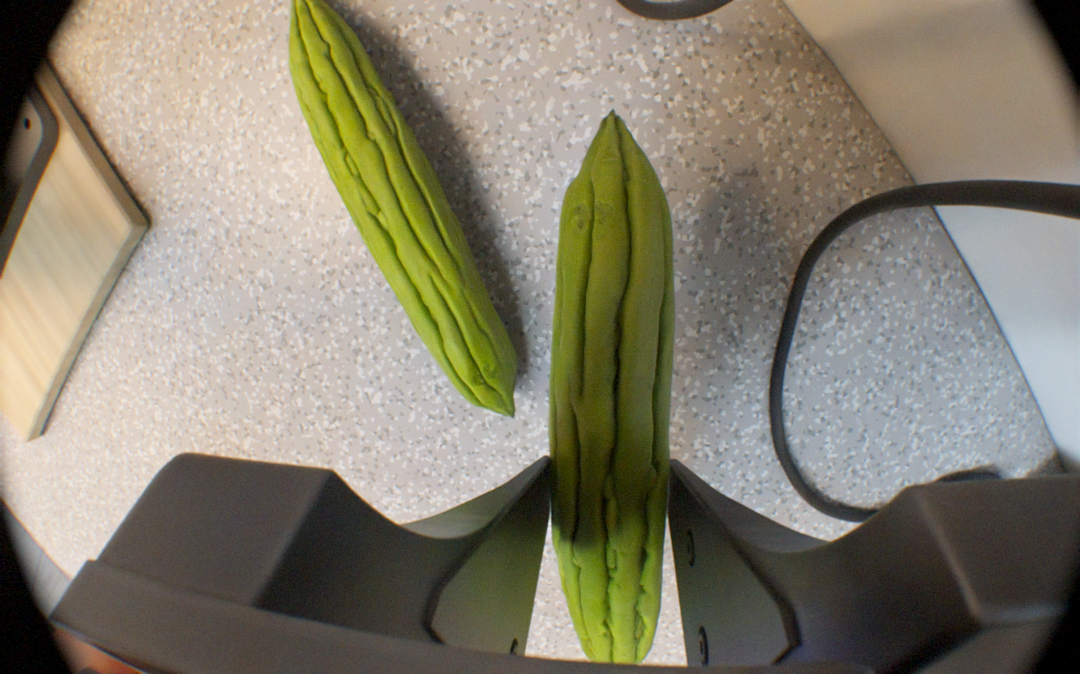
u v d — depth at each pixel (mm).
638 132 177
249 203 195
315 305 205
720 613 75
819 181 176
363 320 205
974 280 183
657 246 106
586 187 106
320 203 193
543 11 168
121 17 176
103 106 187
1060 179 106
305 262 200
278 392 218
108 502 252
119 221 189
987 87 110
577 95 175
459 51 174
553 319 120
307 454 226
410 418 216
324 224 195
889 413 198
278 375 216
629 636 133
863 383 195
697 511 94
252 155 190
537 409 210
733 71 168
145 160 193
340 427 220
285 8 173
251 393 220
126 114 188
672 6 142
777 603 51
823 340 192
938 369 191
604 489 116
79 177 184
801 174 176
